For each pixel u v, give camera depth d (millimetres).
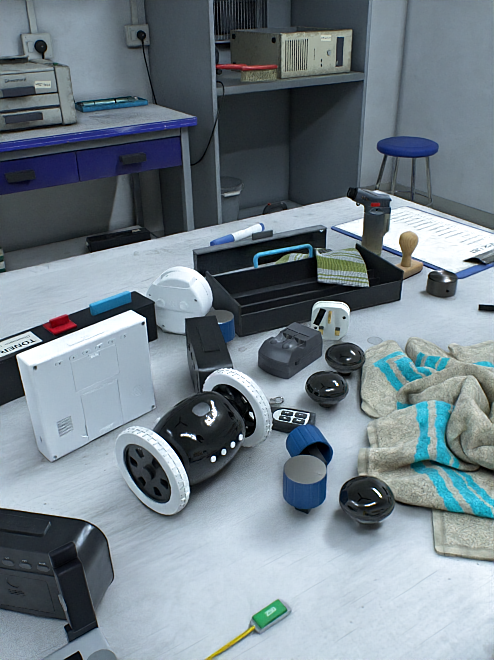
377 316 909
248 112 3177
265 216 1315
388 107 3684
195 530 555
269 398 732
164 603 489
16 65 2218
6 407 726
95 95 2759
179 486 529
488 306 912
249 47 2733
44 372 593
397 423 640
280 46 2542
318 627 468
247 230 1197
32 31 2509
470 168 3393
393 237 1180
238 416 594
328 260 980
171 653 452
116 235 2766
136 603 490
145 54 2801
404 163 3803
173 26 2531
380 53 3491
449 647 452
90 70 2704
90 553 451
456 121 3386
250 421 637
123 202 3039
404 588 497
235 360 809
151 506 574
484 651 448
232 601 490
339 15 2787
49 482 613
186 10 2405
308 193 3361
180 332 863
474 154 3345
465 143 3376
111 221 3047
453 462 591
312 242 1176
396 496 574
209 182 2634
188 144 2433
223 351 688
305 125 3220
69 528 457
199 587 502
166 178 3009
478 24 3107
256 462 634
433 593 493
